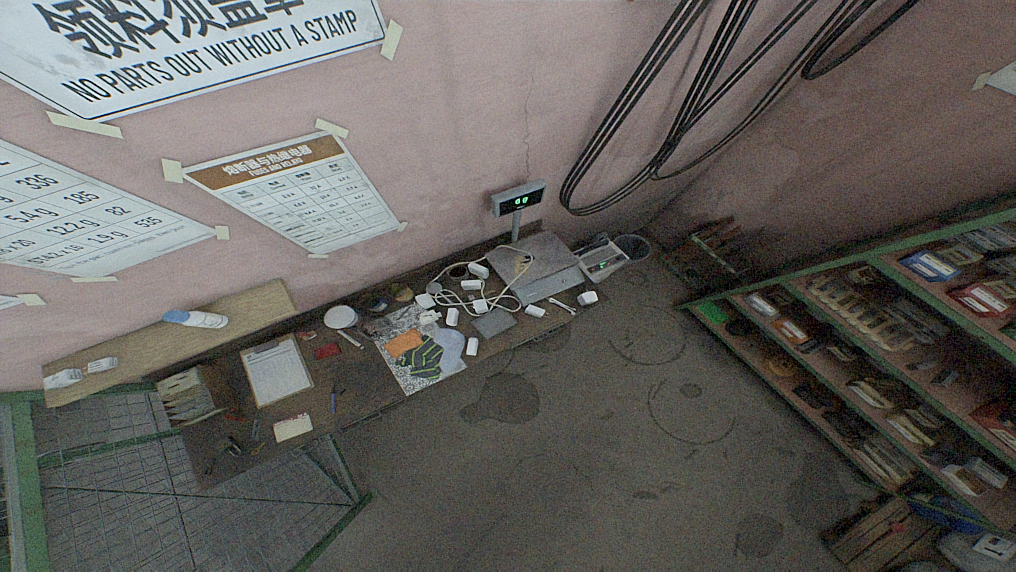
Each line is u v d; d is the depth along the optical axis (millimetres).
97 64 283
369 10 335
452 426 1662
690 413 1692
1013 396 986
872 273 1103
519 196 762
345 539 1459
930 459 1176
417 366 950
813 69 981
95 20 259
